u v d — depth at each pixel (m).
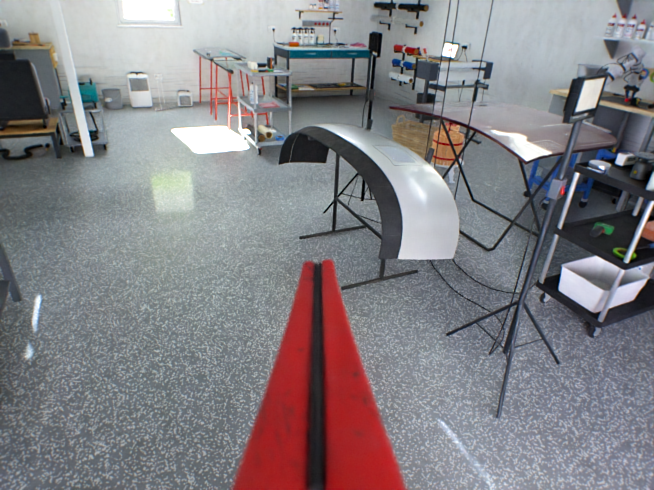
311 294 0.126
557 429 1.959
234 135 5.794
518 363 2.312
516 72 5.601
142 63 6.911
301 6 7.503
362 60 8.407
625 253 2.361
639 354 2.414
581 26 4.746
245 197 4.042
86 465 1.714
